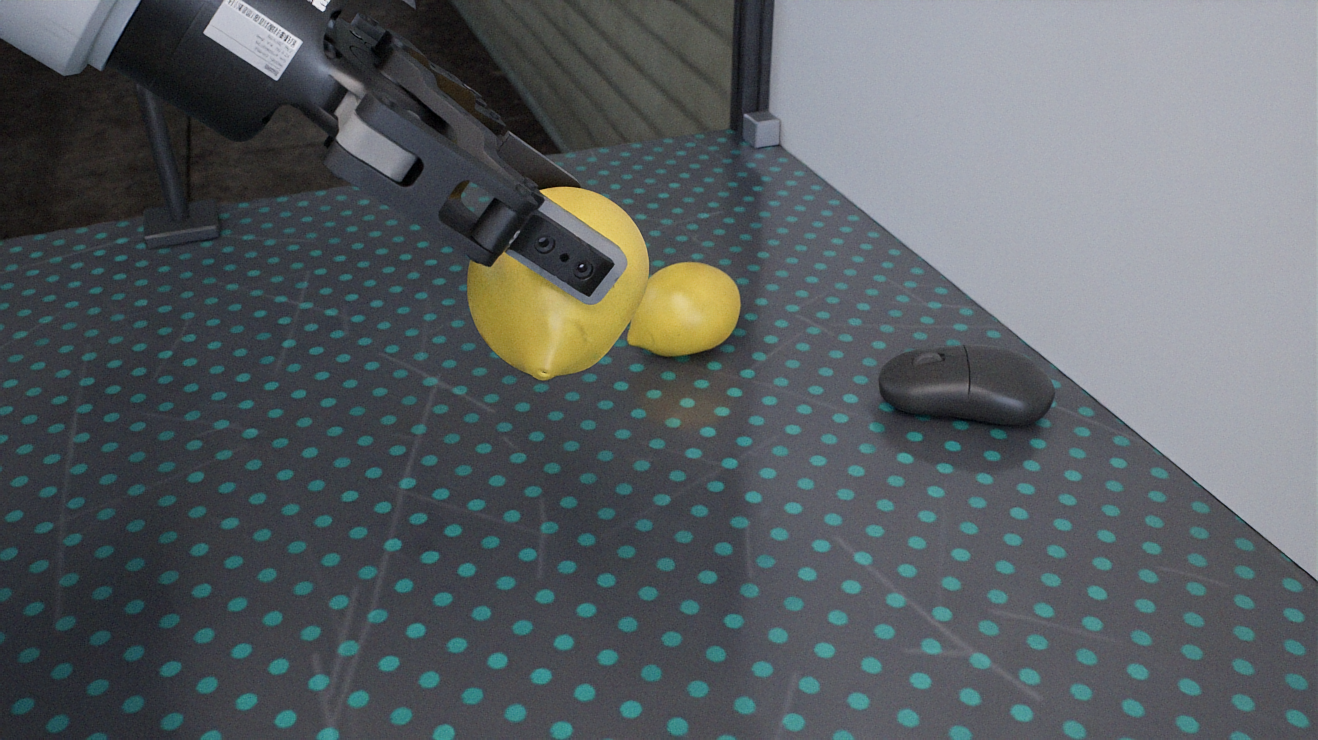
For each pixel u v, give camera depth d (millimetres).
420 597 584
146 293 859
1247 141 574
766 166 1056
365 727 514
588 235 364
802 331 805
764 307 834
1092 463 675
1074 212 714
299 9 317
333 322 820
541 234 352
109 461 682
